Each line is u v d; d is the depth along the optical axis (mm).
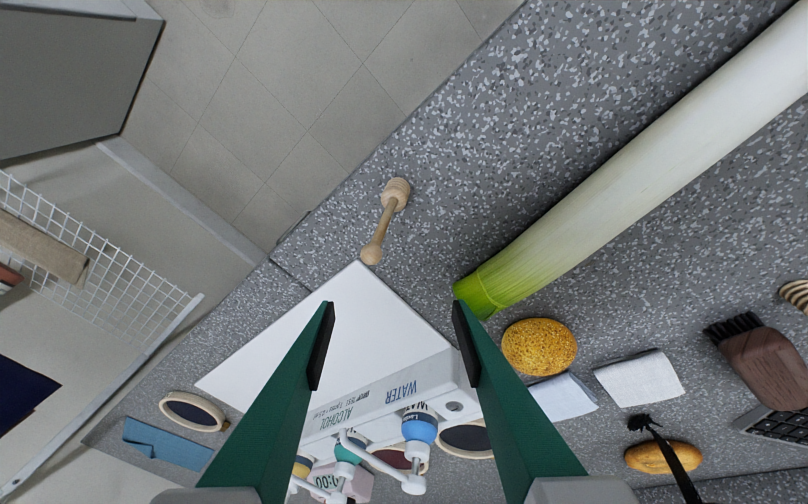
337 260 308
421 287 313
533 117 211
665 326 299
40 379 509
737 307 276
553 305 303
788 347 242
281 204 1310
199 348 436
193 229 1282
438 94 211
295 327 369
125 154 1213
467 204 255
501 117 214
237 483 51
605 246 259
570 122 210
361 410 391
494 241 271
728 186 219
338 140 1119
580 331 318
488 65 198
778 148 202
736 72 162
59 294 811
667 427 392
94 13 778
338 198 268
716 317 285
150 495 808
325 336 93
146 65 1061
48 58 774
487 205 253
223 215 1385
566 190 237
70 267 731
